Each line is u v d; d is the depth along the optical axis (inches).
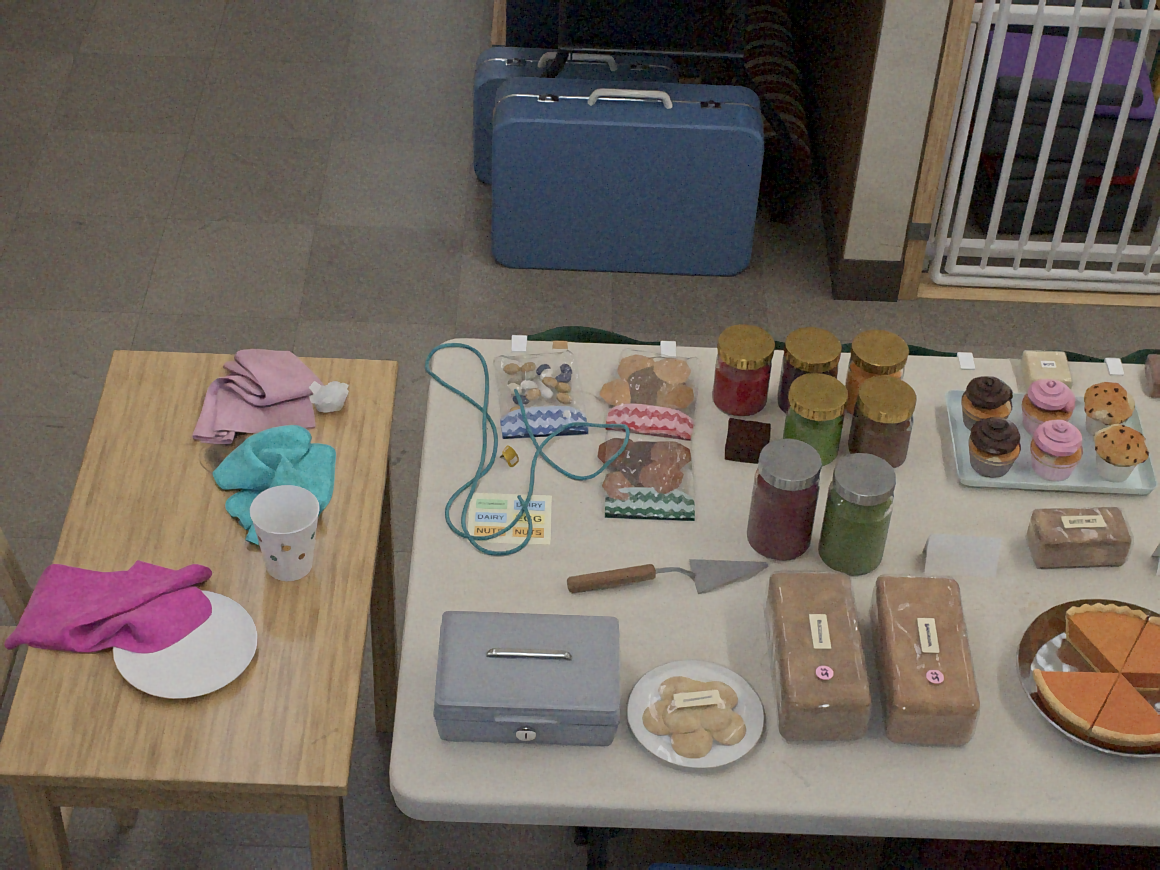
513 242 153.50
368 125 169.21
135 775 82.72
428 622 88.61
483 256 156.31
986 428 95.66
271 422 99.04
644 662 87.37
